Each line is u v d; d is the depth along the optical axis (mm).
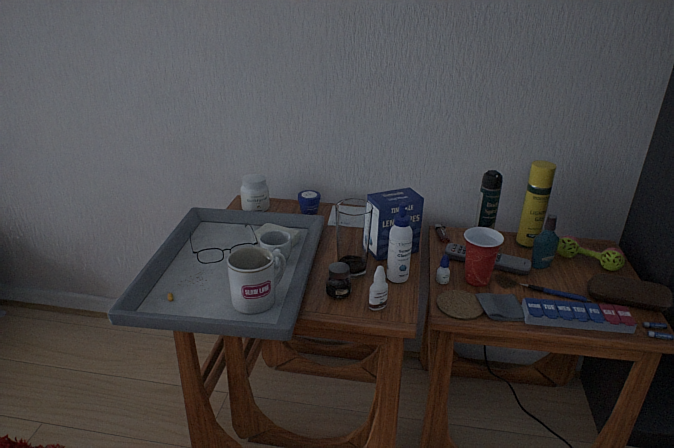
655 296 1018
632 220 1263
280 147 1368
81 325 1699
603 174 1259
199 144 1403
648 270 1154
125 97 1374
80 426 1342
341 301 1002
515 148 1266
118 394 1442
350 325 945
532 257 1213
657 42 1106
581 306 1004
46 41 1337
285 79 1281
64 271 1700
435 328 1003
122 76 1348
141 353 1589
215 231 1220
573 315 978
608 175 1258
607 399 1308
